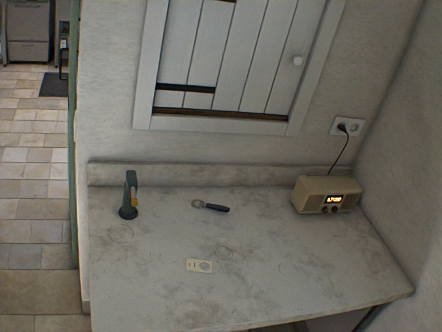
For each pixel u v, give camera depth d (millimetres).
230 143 1437
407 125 1361
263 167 1525
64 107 3442
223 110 1352
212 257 1235
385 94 1471
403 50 1354
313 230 1439
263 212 1463
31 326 1770
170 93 1248
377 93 1458
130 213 1285
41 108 3352
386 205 1470
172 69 1196
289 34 1214
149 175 1409
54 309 1886
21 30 3717
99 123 1248
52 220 2371
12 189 2490
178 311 1049
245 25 1160
